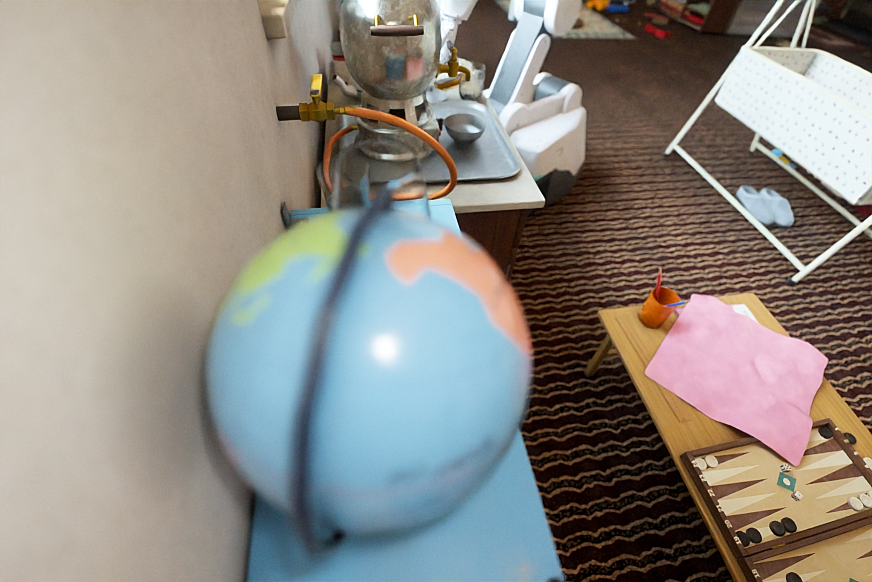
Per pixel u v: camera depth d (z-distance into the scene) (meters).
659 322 1.040
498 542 0.336
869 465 0.824
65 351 0.163
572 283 1.578
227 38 0.402
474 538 0.338
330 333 0.154
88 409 0.173
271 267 0.192
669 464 1.119
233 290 0.203
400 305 0.174
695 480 0.797
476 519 0.348
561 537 0.989
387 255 0.186
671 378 0.953
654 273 1.634
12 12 0.147
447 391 0.173
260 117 0.506
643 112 2.675
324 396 0.163
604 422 1.198
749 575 0.680
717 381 0.946
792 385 0.942
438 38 0.814
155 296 0.236
